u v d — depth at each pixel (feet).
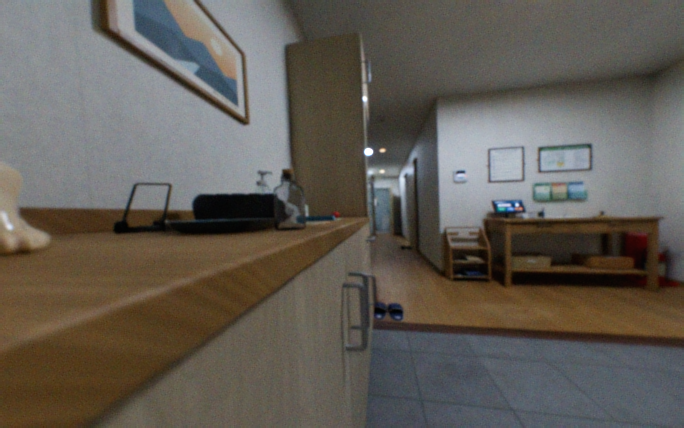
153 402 0.213
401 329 4.397
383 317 4.873
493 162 7.709
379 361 3.475
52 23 1.104
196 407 0.260
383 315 4.968
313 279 0.715
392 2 4.333
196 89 1.923
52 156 1.088
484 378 3.068
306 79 3.981
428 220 10.090
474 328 4.365
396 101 8.177
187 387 0.250
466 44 5.472
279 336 0.471
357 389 1.681
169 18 1.701
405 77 6.743
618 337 3.940
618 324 4.396
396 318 4.811
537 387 2.889
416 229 12.916
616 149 7.131
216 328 0.260
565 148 7.334
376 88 7.295
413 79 6.854
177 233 0.907
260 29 3.126
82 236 0.872
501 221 6.657
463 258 7.792
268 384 0.420
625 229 6.061
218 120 2.234
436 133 8.169
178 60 1.766
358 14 4.575
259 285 0.353
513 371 3.187
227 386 0.312
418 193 12.451
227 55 2.355
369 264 3.812
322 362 0.782
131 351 0.172
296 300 0.570
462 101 7.810
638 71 6.738
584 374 3.095
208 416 0.277
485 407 2.615
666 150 6.642
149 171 1.545
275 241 0.530
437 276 7.990
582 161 7.272
